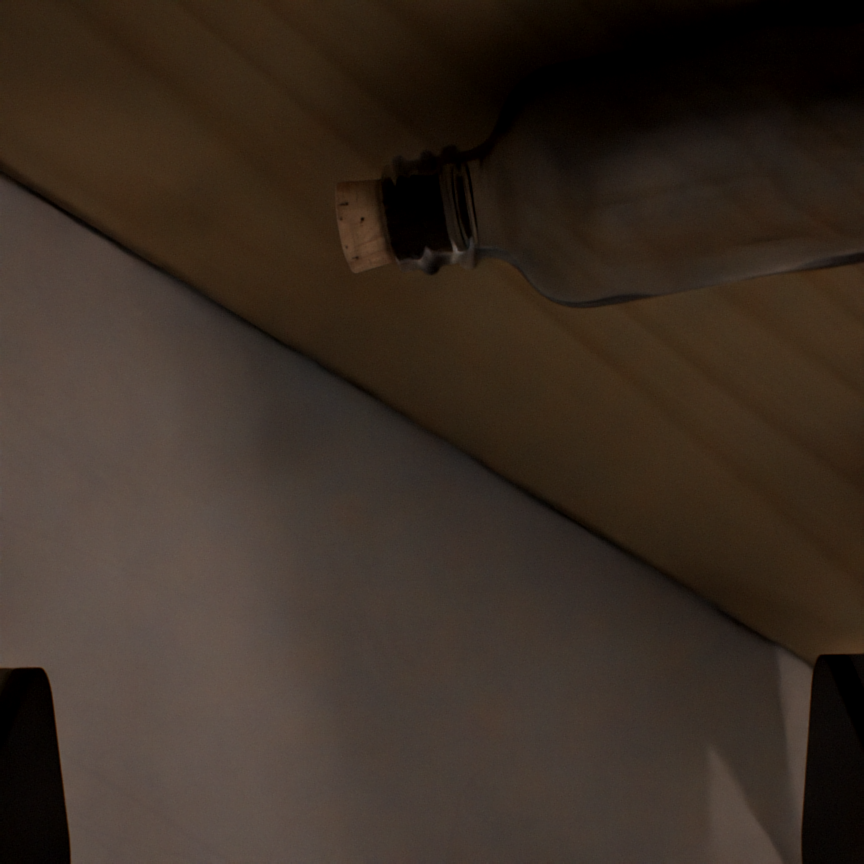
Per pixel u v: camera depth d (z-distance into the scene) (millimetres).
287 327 340
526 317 344
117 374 307
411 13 271
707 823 424
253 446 331
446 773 341
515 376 362
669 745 424
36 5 263
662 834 403
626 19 276
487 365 357
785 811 464
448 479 387
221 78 280
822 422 388
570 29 277
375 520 356
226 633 303
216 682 296
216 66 277
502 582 389
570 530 426
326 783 309
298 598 324
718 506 418
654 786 409
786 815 463
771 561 446
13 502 273
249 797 291
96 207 304
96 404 299
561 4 272
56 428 288
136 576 290
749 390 374
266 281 327
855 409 385
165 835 271
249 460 329
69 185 299
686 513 419
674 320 349
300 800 301
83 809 260
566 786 376
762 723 474
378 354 350
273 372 347
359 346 347
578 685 398
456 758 346
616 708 409
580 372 362
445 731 347
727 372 367
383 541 355
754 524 427
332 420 358
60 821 131
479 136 297
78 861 255
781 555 443
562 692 391
